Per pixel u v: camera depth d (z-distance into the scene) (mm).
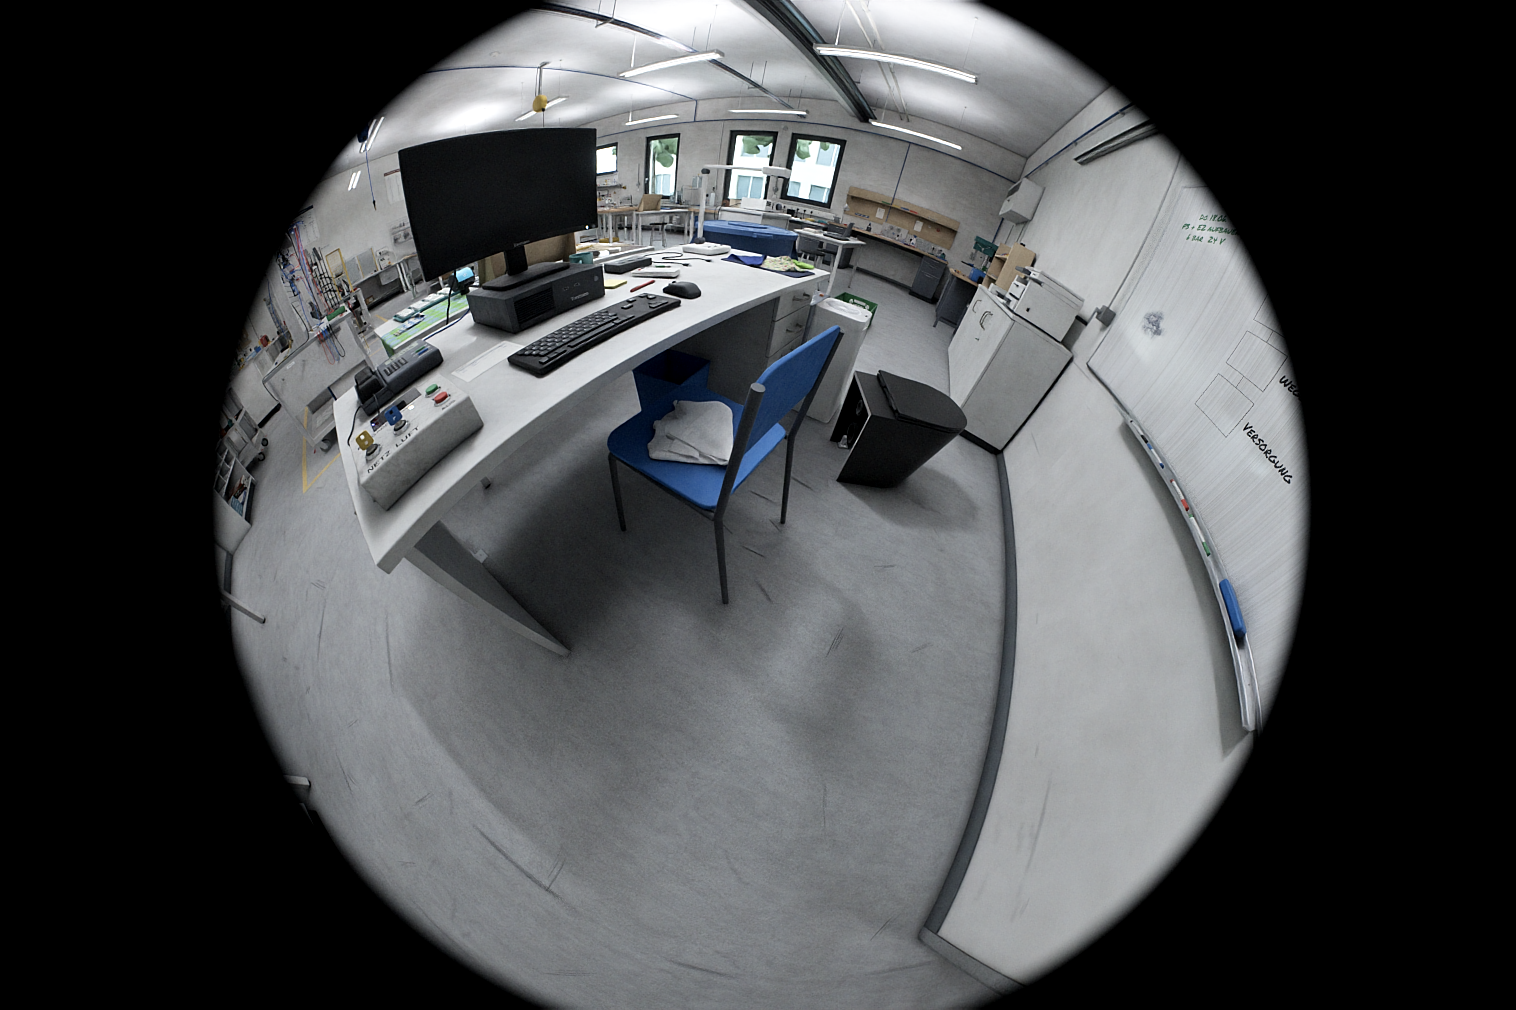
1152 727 286
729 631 986
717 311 701
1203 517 337
